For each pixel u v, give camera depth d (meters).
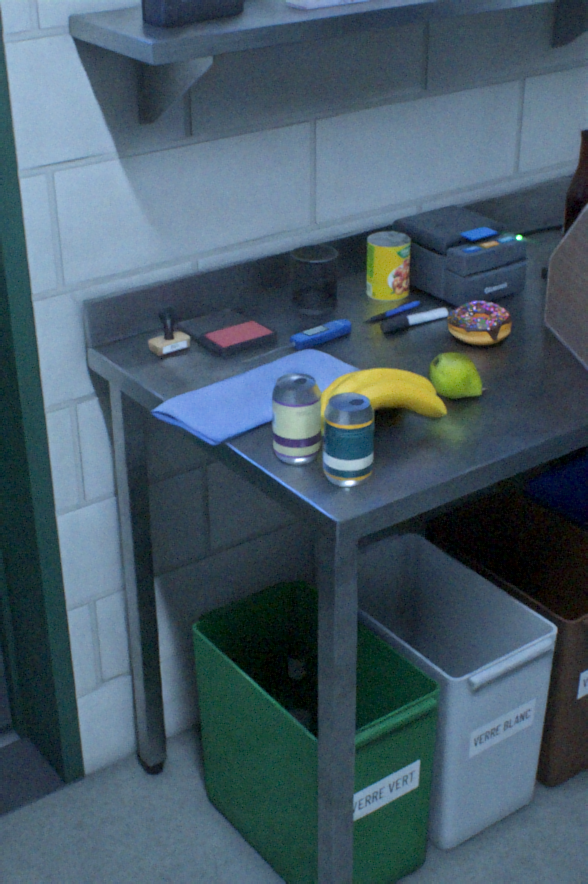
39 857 2.393
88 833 2.443
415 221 2.357
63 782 2.557
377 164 2.407
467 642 2.547
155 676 2.466
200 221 2.225
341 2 1.998
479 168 2.563
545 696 2.378
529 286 2.390
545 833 2.437
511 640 2.433
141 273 2.198
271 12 1.955
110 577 2.412
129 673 2.536
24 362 2.133
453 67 2.424
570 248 2.098
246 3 2.019
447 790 2.323
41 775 2.574
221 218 2.248
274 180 2.283
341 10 1.965
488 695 2.265
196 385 2.042
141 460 2.247
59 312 2.132
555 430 1.905
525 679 2.314
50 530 2.294
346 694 1.886
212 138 2.178
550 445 1.893
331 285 2.325
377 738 2.124
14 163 1.988
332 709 1.888
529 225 2.676
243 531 2.567
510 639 2.435
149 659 2.440
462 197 2.566
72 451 2.253
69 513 2.301
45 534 2.291
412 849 2.321
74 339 2.168
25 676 2.565
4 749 2.640
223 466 2.470
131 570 2.345
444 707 2.239
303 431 1.789
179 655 2.595
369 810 2.192
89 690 2.492
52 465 2.240
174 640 2.571
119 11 1.969
